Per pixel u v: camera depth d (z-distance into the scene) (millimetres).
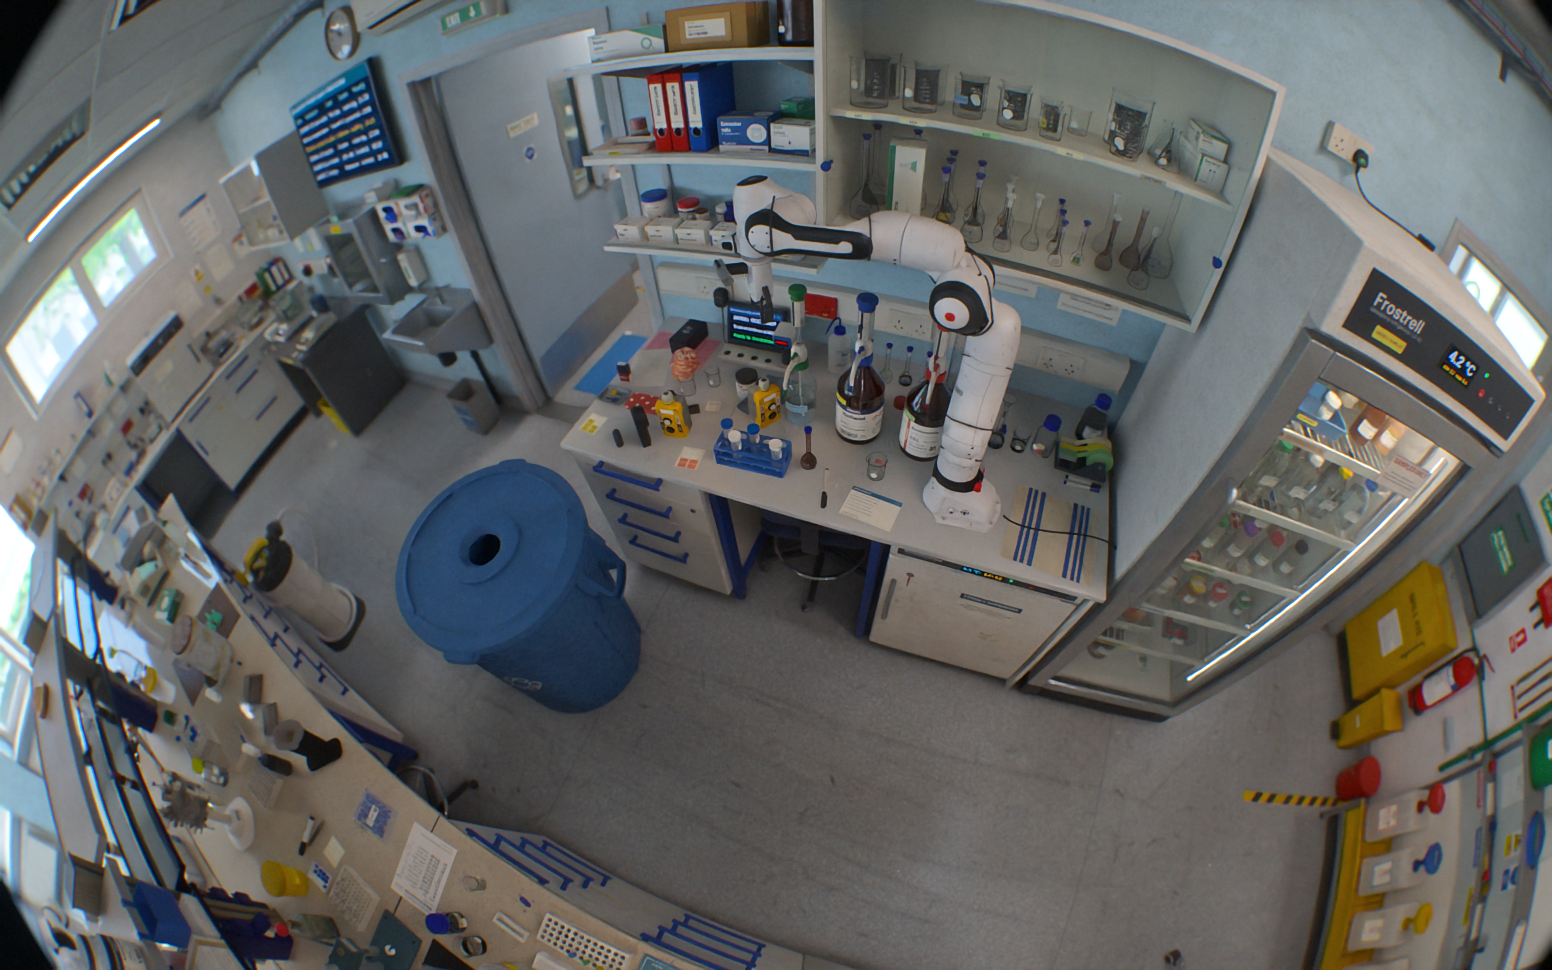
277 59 1295
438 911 795
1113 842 1559
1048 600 1451
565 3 1122
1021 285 1481
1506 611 746
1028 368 1700
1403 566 1454
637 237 1551
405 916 766
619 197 3551
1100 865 1510
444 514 1561
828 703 2016
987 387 1096
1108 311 1418
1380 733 1308
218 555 1957
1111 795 1682
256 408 2755
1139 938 1279
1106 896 1424
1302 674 1842
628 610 2013
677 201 1662
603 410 1762
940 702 1997
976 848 1624
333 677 1765
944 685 2040
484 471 1671
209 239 2177
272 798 861
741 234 1099
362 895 760
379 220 2093
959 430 1148
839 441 1642
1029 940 1366
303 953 600
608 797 1775
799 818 1737
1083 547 1380
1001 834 1647
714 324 2042
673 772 1848
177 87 825
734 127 1185
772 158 1177
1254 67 682
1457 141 378
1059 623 1522
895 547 1517
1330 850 1244
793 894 1556
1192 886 1364
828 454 1611
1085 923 1370
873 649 2151
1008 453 1599
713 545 1888
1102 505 1467
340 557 2441
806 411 1633
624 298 3575
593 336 3366
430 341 2242
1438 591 1181
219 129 1756
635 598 2317
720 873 1606
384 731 1644
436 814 950
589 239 3004
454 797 1653
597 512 2612
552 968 748
